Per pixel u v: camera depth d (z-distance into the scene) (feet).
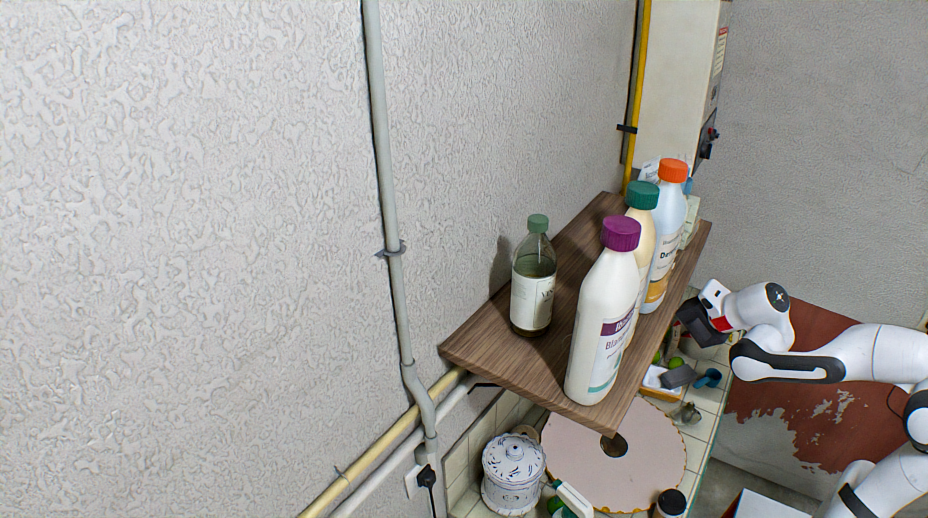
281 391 1.586
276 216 1.351
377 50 1.377
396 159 1.715
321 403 1.791
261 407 1.524
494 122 2.191
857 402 4.766
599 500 3.232
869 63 3.274
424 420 2.277
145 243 1.024
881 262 3.989
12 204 0.719
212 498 1.427
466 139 2.046
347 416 1.962
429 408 2.229
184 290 1.158
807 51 3.611
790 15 3.547
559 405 2.074
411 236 1.946
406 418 2.270
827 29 3.388
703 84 3.374
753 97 4.165
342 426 1.953
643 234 1.984
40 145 0.738
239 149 1.172
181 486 1.301
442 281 2.264
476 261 2.483
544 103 2.559
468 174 2.152
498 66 2.062
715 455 6.589
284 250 1.417
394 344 2.093
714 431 3.800
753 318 2.963
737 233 4.950
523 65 2.240
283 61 1.185
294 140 1.314
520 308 2.333
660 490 3.255
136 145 0.929
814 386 5.090
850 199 3.967
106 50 0.790
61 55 0.711
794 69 3.775
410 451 2.352
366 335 1.902
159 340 1.129
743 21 3.856
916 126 3.217
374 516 2.452
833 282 4.443
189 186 1.083
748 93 4.178
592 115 3.242
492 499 3.208
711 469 6.452
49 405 0.884
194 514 1.371
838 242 4.234
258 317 1.407
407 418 2.271
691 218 3.005
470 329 2.509
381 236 1.788
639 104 3.585
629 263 1.735
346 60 1.365
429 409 2.230
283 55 1.178
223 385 1.359
